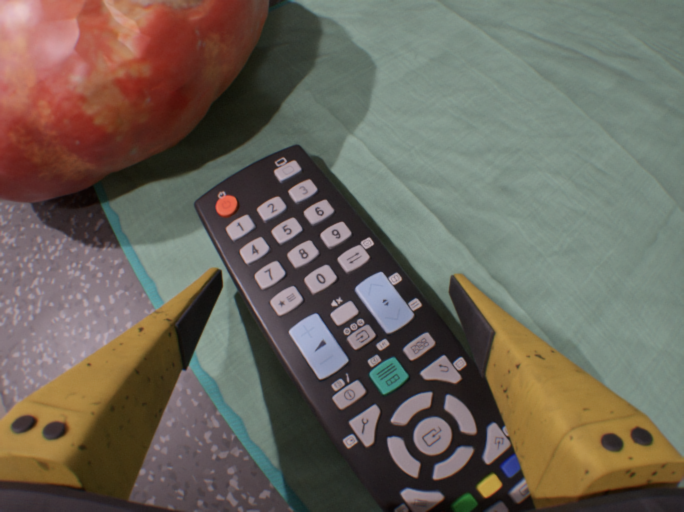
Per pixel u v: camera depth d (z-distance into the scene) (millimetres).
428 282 159
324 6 229
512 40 218
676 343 145
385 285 134
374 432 115
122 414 71
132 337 93
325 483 129
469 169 180
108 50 108
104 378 74
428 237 166
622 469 54
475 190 175
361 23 222
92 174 147
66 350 147
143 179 179
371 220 170
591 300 154
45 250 166
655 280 157
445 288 158
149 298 156
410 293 135
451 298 146
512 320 110
